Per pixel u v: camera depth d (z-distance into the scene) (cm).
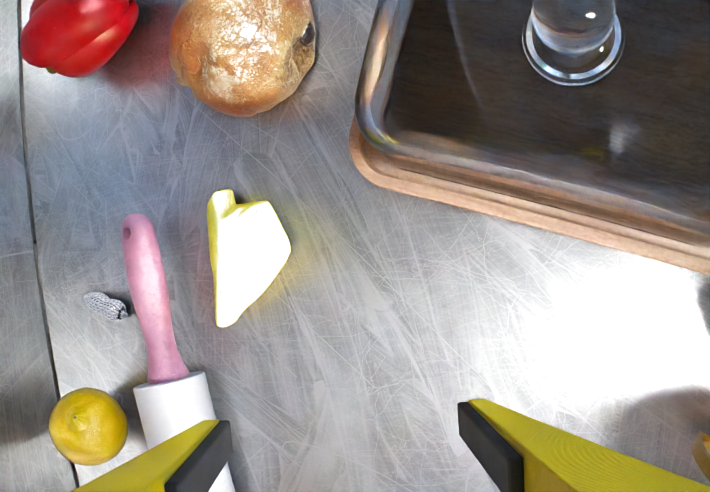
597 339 31.7
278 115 38.6
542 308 32.8
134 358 43.7
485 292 34.0
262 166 39.2
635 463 5.3
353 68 36.6
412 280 35.6
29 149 47.9
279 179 38.7
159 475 6.4
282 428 39.1
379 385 36.5
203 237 41.0
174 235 42.0
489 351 34.0
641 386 30.8
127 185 43.5
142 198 43.0
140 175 43.1
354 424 37.2
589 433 31.9
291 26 34.5
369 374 36.7
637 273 30.8
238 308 37.6
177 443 7.9
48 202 47.0
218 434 8.7
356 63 36.6
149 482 6.1
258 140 39.2
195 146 41.1
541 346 32.9
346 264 37.1
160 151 42.3
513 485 6.5
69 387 46.6
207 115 40.7
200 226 41.1
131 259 38.9
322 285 37.8
